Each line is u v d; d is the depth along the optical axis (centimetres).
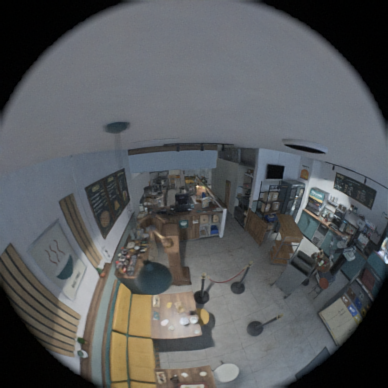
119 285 131.5
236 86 14.2
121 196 208.9
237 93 16.9
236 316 144.4
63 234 65.0
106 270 112.2
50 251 45.2
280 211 316.4
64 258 58.7
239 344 91.2
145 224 301.0
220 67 9.5
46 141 18.0
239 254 290.7
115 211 180.6
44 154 29.8
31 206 33.5
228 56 7.0
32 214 33.9
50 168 52.7
